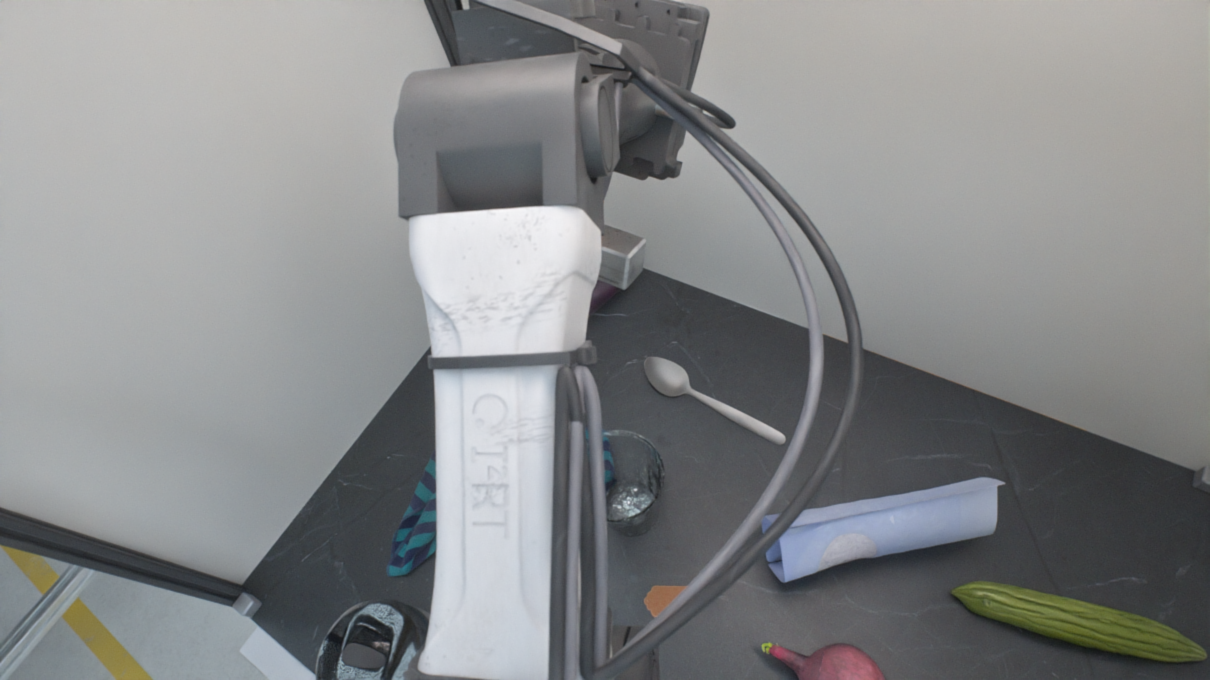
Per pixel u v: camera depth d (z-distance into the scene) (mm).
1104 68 399
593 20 371
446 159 231
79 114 446
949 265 592
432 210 229
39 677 1473
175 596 1521
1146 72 389
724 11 508
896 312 682
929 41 443
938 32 435
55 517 533
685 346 808
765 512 224
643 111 352
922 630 601
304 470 759
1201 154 409
